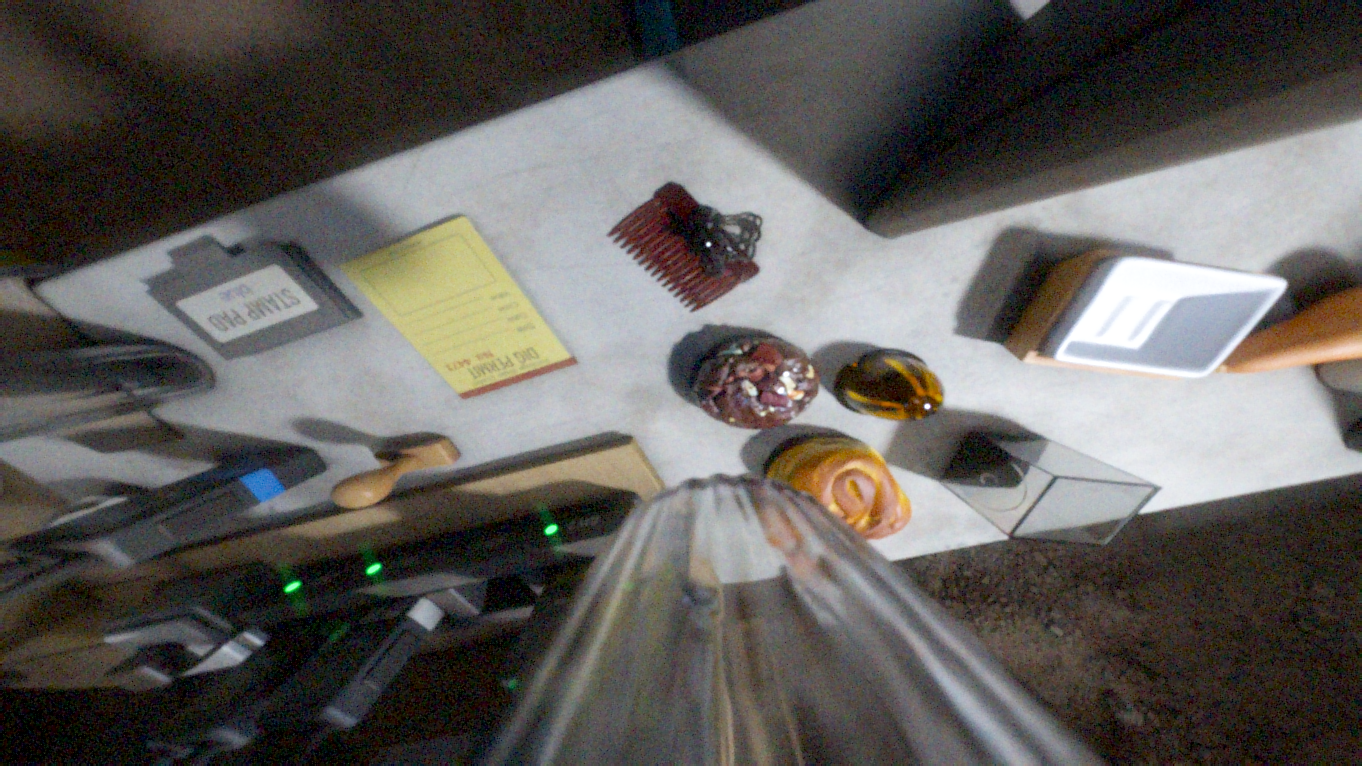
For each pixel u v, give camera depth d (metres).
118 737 0.966
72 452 0.298
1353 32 0.058
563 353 0.258
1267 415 0.294
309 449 0.295
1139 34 0.100
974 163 0.138
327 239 0.230
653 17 0.545
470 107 0.778
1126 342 0.241
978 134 0.150
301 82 0.757
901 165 0.215
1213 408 0.290
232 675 0.253
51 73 0.747
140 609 0.301
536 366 0.262
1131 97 0.087
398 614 0.267
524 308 0.243
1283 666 0.504
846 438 0.300
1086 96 0.103
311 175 0.830
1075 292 0.213
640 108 0.202
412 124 0.790
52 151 0.806
